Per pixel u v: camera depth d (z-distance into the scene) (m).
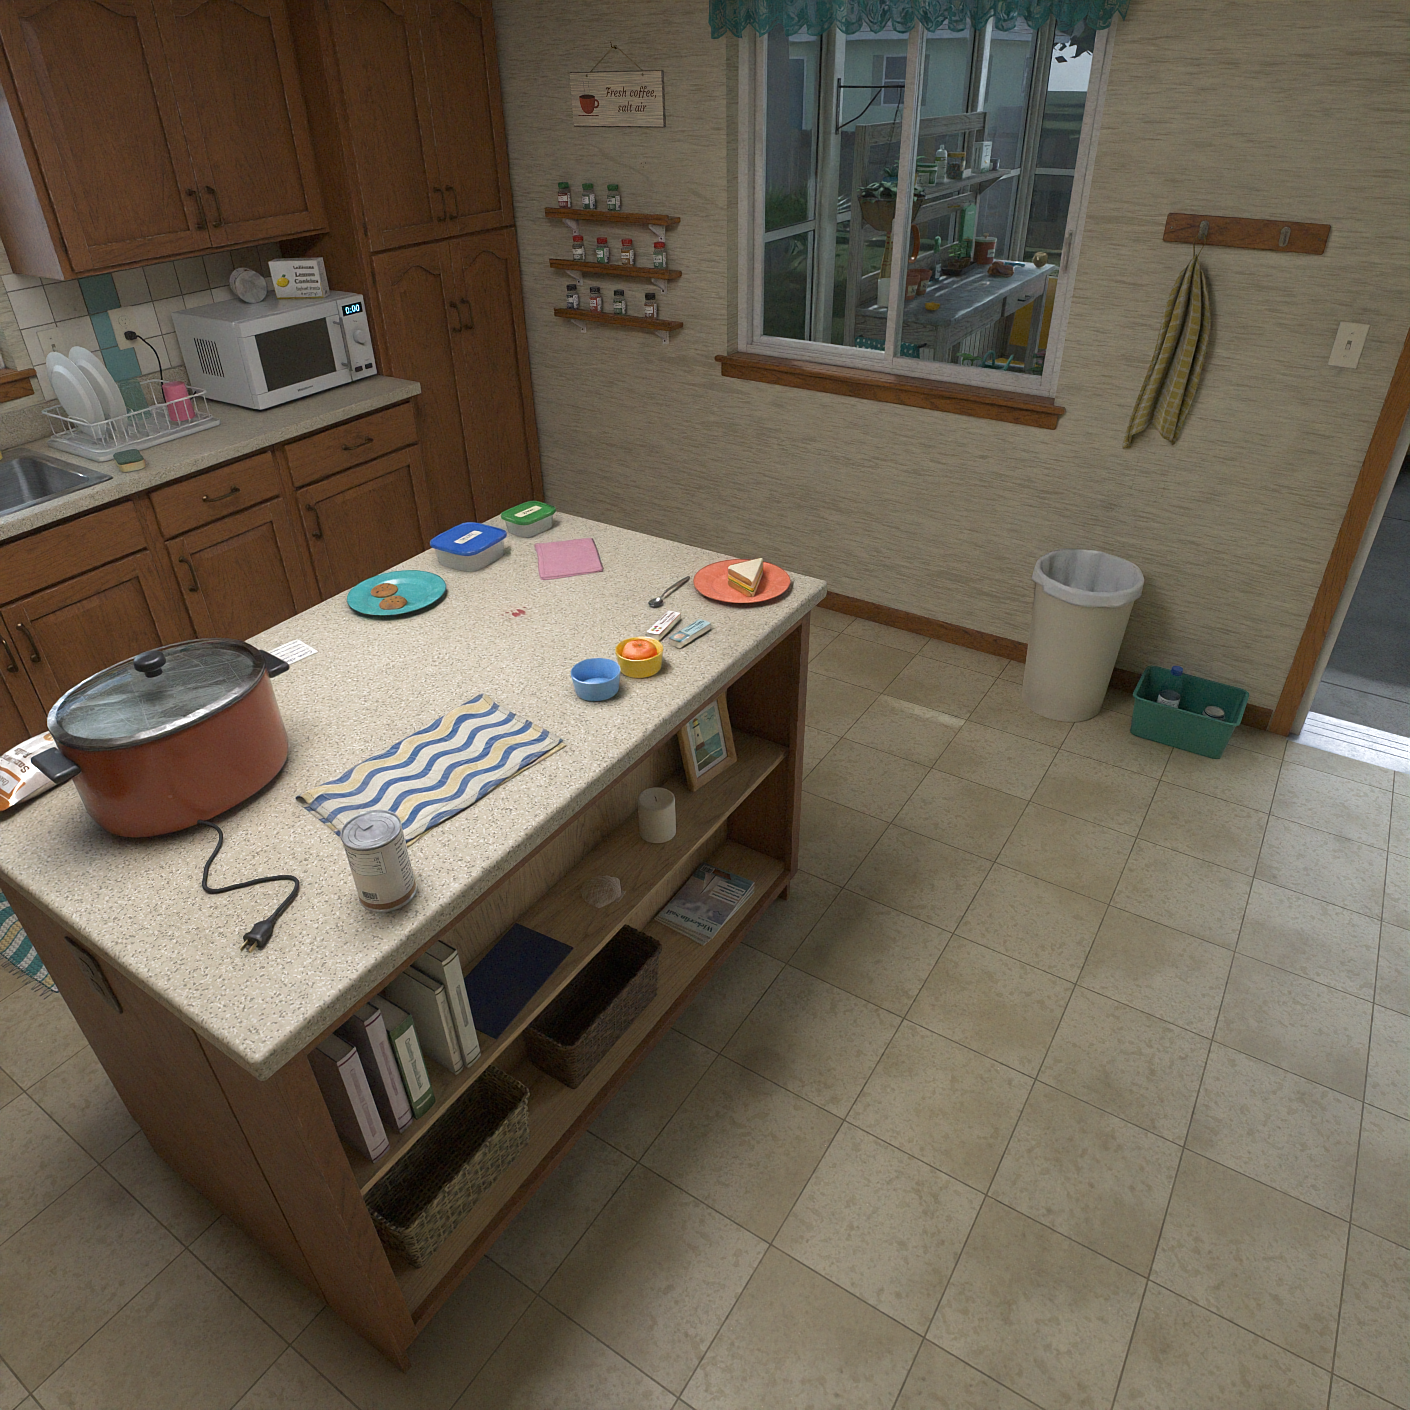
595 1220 1.837
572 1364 1.627
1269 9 2.289
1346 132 2.320
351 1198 1.325
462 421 3.828
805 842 2.721
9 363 2.885
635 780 2.055
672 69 3.180
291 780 1.504
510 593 2.020
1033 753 3.045
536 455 4.246
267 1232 1.683
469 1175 1.667
